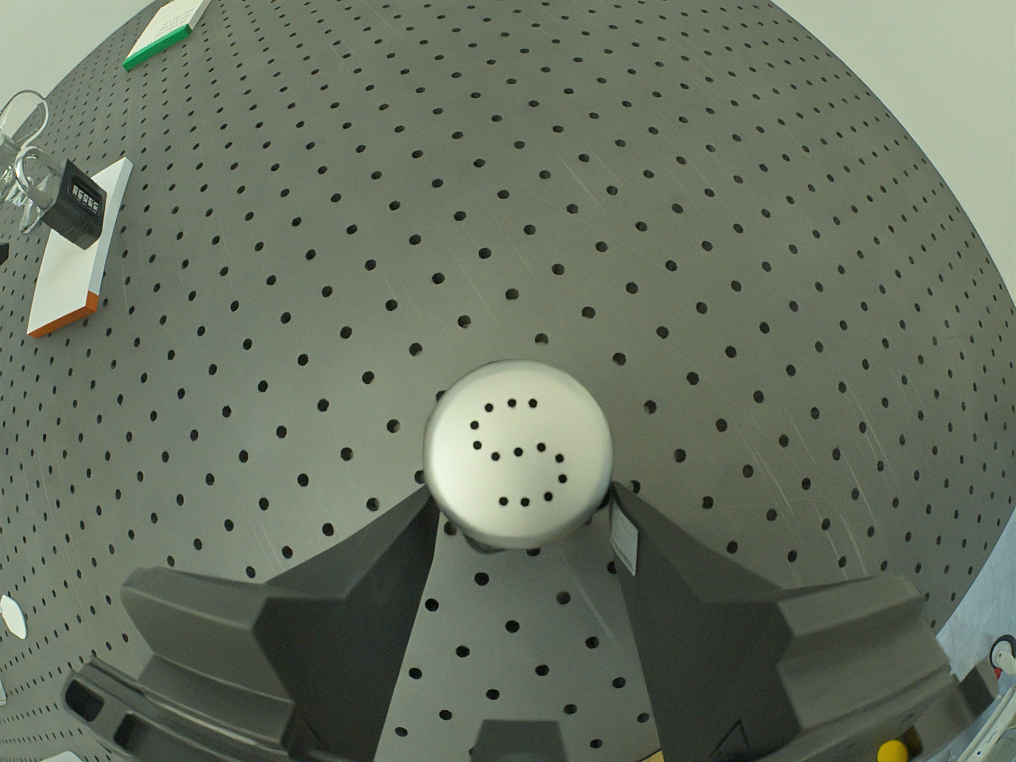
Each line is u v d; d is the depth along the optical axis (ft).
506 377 0.314
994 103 0.459
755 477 0.629
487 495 0.297
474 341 0.681
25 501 0.622
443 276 0.714
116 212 0.768
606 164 0.748
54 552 0.602
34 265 0.765
